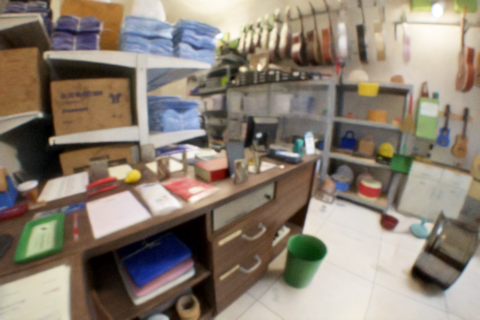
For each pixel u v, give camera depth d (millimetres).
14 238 237
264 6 2564
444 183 1126
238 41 3100
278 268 1094
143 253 577
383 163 1557
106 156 904
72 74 893
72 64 723
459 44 783
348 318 662
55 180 609
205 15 3292
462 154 1033
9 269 163
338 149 1958
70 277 203
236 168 607
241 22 3045
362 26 1351
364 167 2055
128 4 2407
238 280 746
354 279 909
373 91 1422
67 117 695
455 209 1033
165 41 914
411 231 1241
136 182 632
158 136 1071
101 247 298
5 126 446
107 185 592
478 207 945
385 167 1538
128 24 729
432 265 614
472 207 1011
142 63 863
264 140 1226
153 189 531
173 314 661
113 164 943
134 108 1027
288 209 1043
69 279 199
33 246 229
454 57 887
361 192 1830
